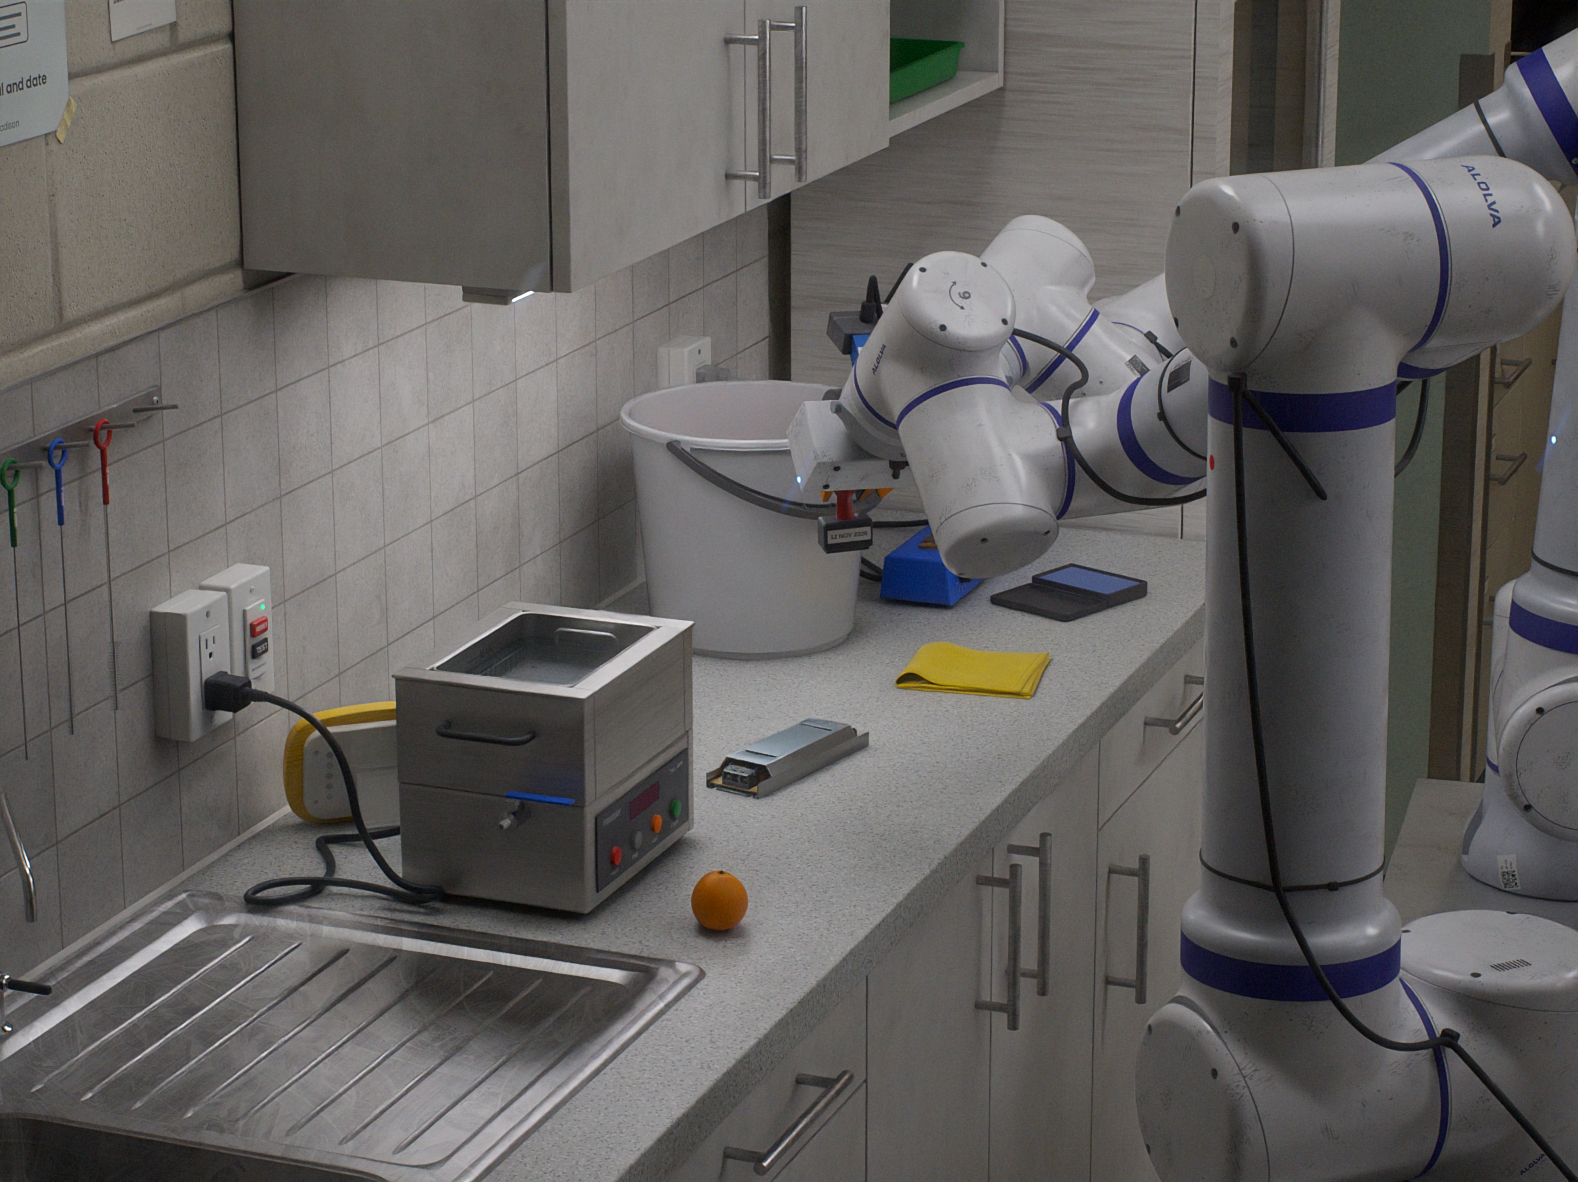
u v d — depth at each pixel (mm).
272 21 3341
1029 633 4111
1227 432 2649
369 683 3710
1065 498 3162
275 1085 2977
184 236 3318
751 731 3795
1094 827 4039
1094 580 4255
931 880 3422
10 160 3053
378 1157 2849
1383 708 2702
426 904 3341
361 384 3634
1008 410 3160
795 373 4619
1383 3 5335
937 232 4505
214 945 3261
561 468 4081
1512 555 6125
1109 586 4232
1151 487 3154
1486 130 3555
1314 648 2654
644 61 3396
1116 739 4085
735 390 4186
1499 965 2803
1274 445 2625
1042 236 3550
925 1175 3614
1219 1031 2725
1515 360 5864
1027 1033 3882
